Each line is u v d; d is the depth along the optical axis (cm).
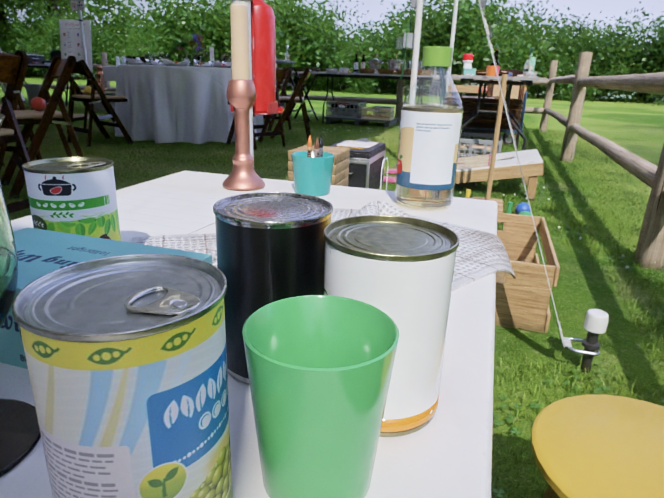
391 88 2414.3
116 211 48.1
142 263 22.6
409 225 30.6
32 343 16.8
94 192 44.8
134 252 38.2
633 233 257.2
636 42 2087.9
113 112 490.1
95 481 17.9
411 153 74.8
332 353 26.4
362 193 86.7
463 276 51.0
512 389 125.9
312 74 848.0
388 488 24.9
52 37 2786.3
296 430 20.7
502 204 289.1
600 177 404.1
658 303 177.8
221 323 19.7
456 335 39.9
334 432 20.7
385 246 26.7
